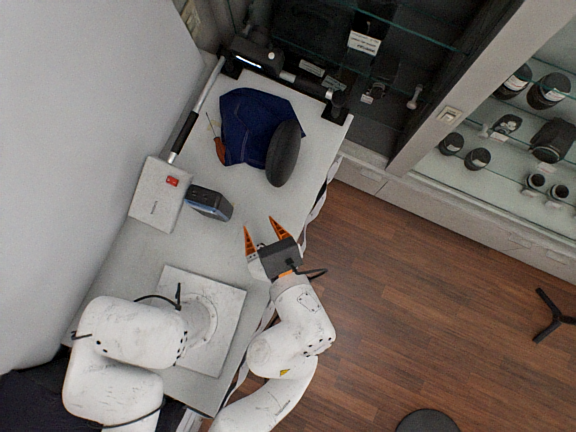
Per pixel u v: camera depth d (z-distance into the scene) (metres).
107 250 1.007
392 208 2.120
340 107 0.997
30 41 0.593
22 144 0.651
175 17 0.879
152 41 0.841
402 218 2.113
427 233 2.102
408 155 1.422
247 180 1.041
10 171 0.652
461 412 1.984
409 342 2.028
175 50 0.927
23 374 0.893
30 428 0.837
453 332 2.035
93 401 0.675
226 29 1.151
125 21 0.748
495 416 1.981
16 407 0.829
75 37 0.661
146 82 0.877
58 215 0.794
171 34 0.890
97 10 0.680
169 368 0.978
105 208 0.927
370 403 1.989
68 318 0.973
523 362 2.015
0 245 0.694
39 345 0.912
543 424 1.976
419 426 1.953
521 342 2.028
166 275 0.995
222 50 0.997
